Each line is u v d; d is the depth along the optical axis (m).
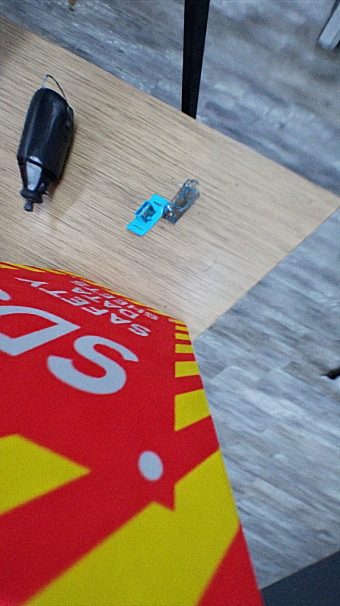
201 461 0.066
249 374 1.113
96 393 0.075
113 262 0.325
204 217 0.296
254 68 0.856
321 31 0.808
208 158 0.281
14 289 0.143
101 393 0.077
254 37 0.837
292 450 1.168
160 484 0.052
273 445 1.177
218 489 0.058
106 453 0.054
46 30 0.921
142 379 0.100
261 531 1.301
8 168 0.316
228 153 0.277
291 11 0.808
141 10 0.865
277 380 1.100
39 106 0.243
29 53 0.283
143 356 0.127
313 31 0.811
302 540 1.277
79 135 0.295
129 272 0.325
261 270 0.300
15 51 0.285
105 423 0.064
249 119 0.892
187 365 0.145
